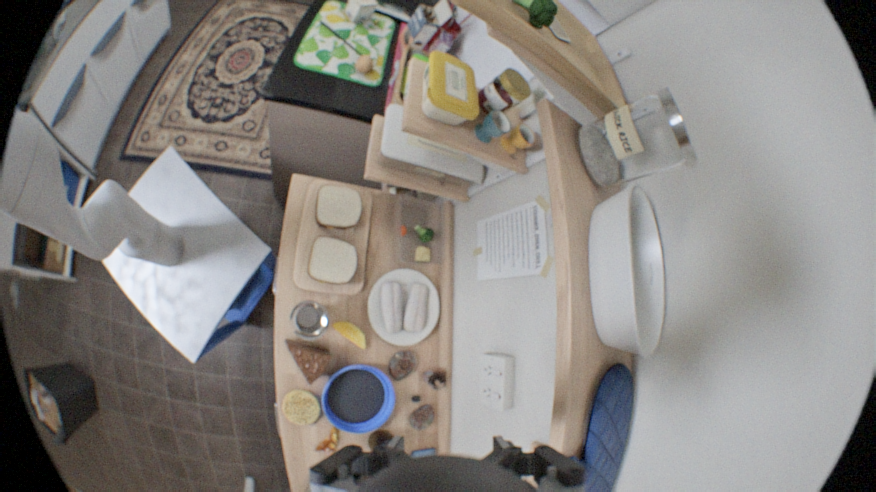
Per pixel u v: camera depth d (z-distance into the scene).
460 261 0.723
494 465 0.075
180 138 0.992
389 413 0.583
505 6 0.226
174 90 0.947
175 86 0.948
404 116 0.407
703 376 0.211
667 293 0.284
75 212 0.110
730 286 0.205
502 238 0.590
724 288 0.212
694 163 0.258
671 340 0.265
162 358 0.797
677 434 0.213
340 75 0.671
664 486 0.189
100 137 0.561
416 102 0.417
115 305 0.664
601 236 0.249
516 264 0.544
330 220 0.584
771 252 0.157
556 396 0.226
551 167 0.273
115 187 0.175
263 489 0.887
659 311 0.261
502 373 0.487
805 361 0.081
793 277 0.123
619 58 0.346
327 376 0.555
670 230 0.290
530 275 0.511
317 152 0.885
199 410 0.847
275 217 1.295
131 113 0.761
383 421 0.570
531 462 0.128
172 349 0.847
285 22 1.406
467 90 0.410
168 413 0.723
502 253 0.584
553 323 0.447
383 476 0.067
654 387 0.268
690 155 0.198
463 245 0.720
